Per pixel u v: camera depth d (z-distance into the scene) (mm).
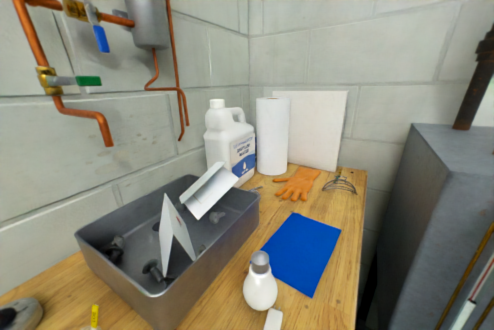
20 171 358
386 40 652
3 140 336
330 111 723
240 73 876
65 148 404
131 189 538
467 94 528
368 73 704
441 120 648
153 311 270
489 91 578
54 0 321
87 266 405
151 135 562
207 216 529
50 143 384
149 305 267
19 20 297
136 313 319
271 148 736
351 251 423
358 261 399
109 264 307
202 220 514
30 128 359
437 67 616
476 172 309
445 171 334
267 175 778
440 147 422
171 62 575
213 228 485
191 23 610
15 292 361
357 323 976
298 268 382
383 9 632
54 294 354
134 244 441
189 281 303
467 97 528
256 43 874
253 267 293
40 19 348
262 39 855
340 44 718
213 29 693
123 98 481
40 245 399
